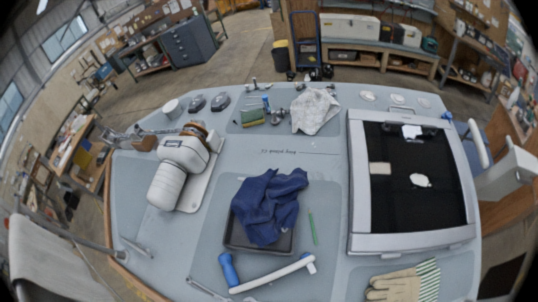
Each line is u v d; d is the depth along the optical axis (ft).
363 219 1.378
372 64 6.460
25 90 5.206
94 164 6.327
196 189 2.057
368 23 5.222
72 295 0.276
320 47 7.961
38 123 5.029
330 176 1.842
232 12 19.219
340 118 2.244
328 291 1.219
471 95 4.672
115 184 2.498
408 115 1.850
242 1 17.739
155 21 9.278
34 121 4.637
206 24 9.590
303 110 2.327
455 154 1.372
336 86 2.616
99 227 5.101
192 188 2.077
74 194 6.327
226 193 1.992
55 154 5.013
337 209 1.631
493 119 1.524
